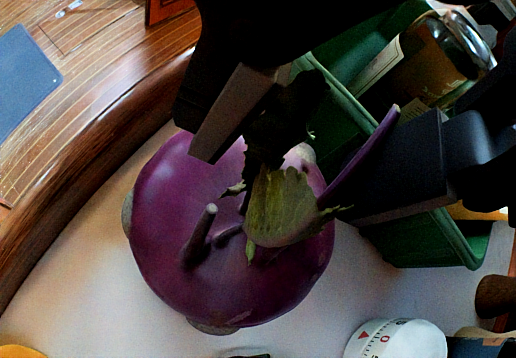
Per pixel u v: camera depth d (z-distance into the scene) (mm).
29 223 108
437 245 152
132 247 112
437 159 53
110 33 1156
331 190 80
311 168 126
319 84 59
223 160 112
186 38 1280
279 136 68
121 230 158
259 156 73
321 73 55
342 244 203
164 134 184
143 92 145
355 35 223
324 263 123
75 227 148
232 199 112
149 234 106
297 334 174
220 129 51
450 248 144
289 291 113
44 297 128
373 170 73
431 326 146
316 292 187
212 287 105
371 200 70
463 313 230
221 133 53
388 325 163
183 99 53
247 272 108
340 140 155
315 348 175
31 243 115
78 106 1018
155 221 106
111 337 137
